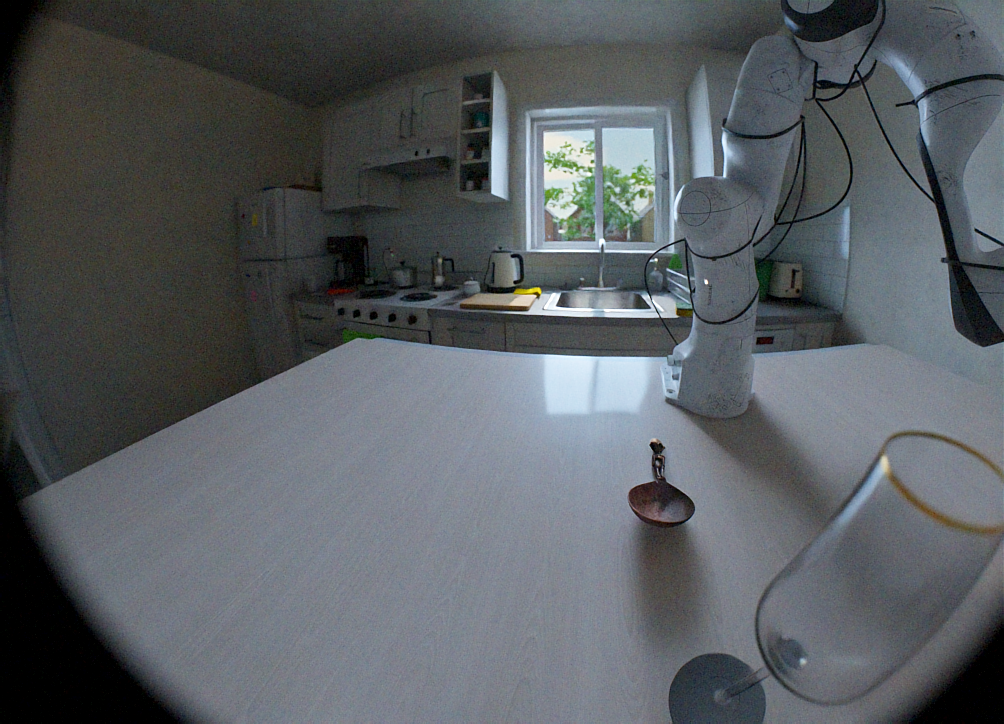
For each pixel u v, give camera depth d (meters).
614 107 1.492
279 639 0.064
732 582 0.136
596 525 0.225
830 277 0.922
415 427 0.380
